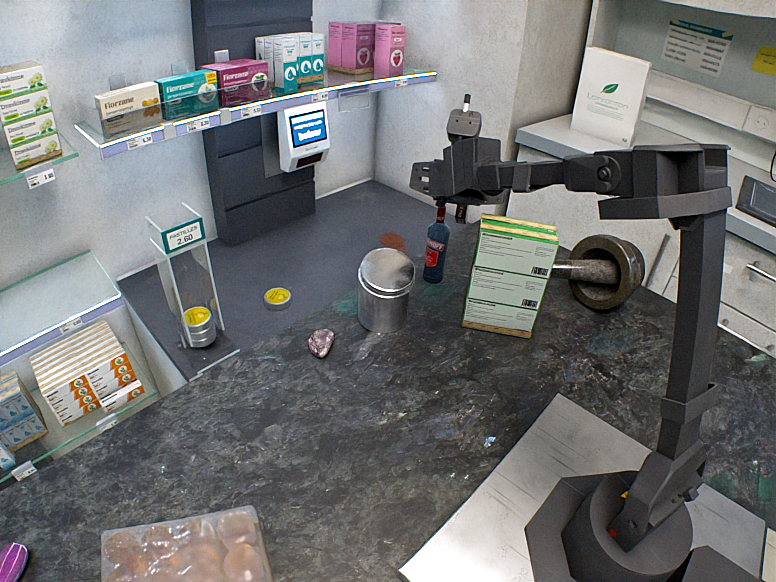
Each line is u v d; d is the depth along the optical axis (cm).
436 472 54.9
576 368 70.1
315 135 111.5
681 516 38.8
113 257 104.0
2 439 80.3
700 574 36.0
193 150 107.5
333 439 58.3
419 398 64.6
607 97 108.2
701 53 116.5
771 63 103.5
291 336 73.7
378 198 148.0
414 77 116.8
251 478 52.8
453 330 76.6
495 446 58.2
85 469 50.6
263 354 70.1
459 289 85.9
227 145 105.6
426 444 58.3
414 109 135.9
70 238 93.0
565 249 100.1
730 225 84.3
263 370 67.4
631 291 75.7
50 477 48.7
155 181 103.7
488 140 50.1
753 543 42.8
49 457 107.1
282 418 60.6
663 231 99.7
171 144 102.2
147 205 105.0
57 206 87.3
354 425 60.3
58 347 96.4
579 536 40.9
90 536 43.5
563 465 53.8
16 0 62.6
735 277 89.5
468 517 48.3
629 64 100.5
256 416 60.5
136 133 72.8
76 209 91.3
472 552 44.8
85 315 80.1
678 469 32.6
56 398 87.0
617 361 71.5
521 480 52.2
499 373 69.0
